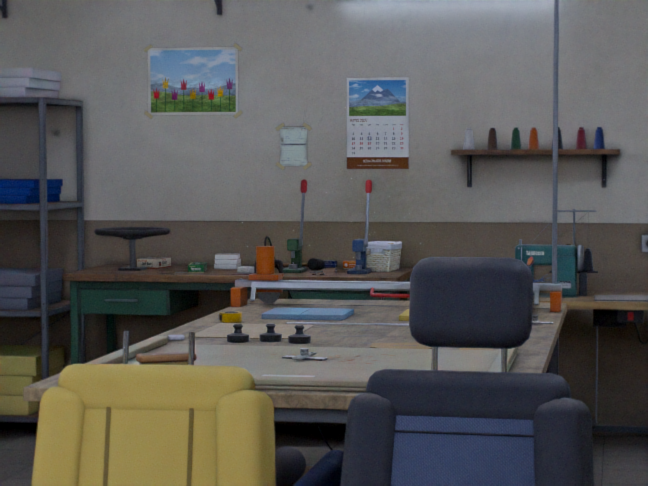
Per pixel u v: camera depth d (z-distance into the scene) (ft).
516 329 9.726
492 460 9.615
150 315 28.758
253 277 20.830
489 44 27.419
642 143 27.057
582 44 27.142
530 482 9.548
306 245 28.180
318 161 28.059
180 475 9.917
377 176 27.888
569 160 27.288
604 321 26.197
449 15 27.513
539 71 27.295
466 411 9.681
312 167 28.084
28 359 27.264
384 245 26.808
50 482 9.930
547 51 27.252
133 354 15.271
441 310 9.817
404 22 27.656
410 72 27.686
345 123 27.936
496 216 27.560
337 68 27.908
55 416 9.993
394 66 27.729
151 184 28.619
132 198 28.696
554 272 21.296
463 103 27.553
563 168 27.313
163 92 28.478
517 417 9.619
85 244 28.900
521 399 9.618
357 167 27.934
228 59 28.235
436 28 27.564
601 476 23.958
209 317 19.426
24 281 27.211
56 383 13.846
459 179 27.638
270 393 13.245
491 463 9.613
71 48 28.742
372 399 9.767
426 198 27.758
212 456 9.910
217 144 28.364
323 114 27.997
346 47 27.859
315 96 28.004
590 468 9.590
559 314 19.716
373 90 27.810
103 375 10.066
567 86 27.225
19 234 29.111
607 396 27.396
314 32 27.944
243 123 28.259
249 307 20.687
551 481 9.461
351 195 27.988
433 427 9.718
